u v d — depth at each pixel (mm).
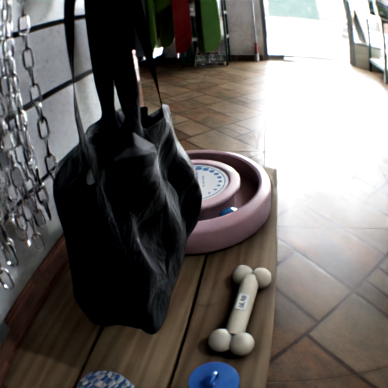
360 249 828
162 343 385
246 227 523
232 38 3197
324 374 531
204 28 473
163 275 302
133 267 248
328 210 1001
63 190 229
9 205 349
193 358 361
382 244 825
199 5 462
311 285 755
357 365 522
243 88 2304
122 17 217
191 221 404
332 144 1406
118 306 298
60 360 361
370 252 810
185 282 473
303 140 1464
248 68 2925
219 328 397
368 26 2573
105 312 293
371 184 1096
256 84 2383
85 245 256
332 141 1433
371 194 1043
